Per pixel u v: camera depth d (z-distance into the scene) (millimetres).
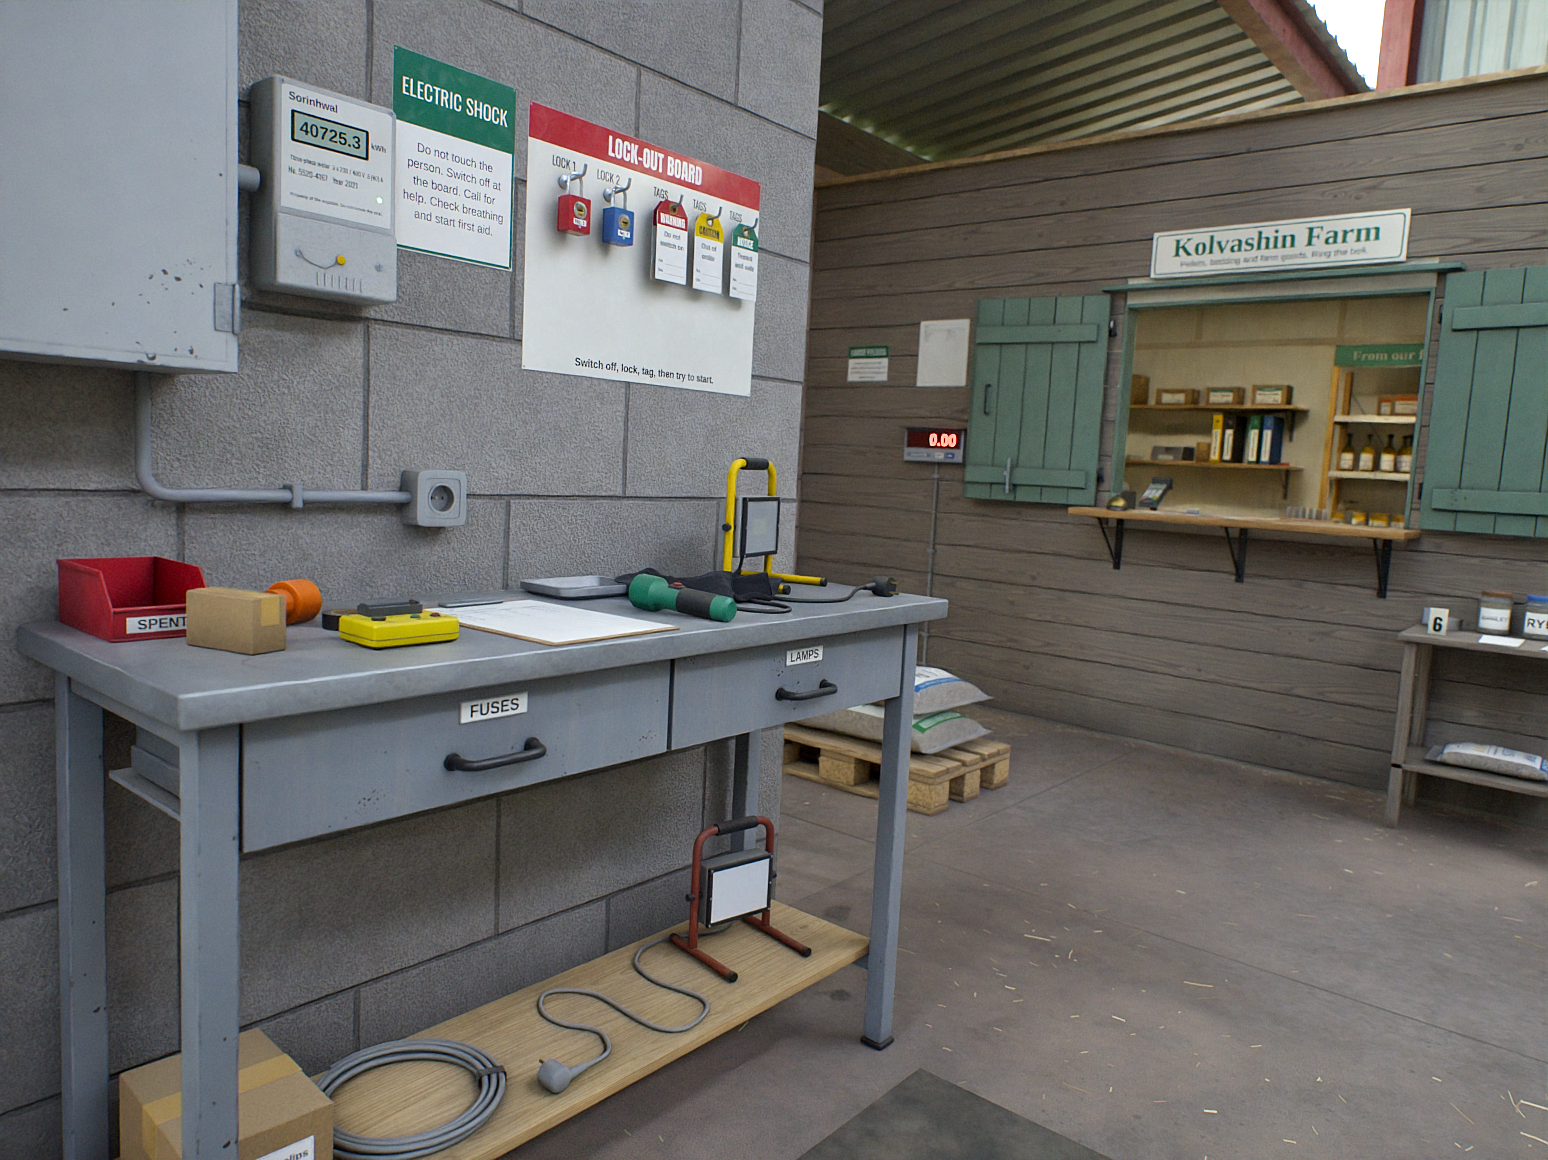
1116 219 4367
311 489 1487
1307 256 3901
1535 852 3305
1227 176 4081
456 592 1683
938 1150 1695
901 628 1895
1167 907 2726
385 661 1123
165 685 967
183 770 1009
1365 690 3855
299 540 1481
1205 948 2497
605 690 1373
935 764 3422
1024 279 4642
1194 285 4124
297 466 1468
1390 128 3725
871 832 3168
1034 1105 1839
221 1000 1031
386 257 1452
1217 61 5237
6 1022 1272
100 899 1270
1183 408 6877
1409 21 6238
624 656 1333
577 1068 1510
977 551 4851
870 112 5607
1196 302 4178
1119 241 4364
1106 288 4331
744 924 2061
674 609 1554
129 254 1135
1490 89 3535
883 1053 1977
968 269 4816
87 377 1265
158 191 1149
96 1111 1292
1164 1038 2083
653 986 1802
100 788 1257
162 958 1401
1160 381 7168
